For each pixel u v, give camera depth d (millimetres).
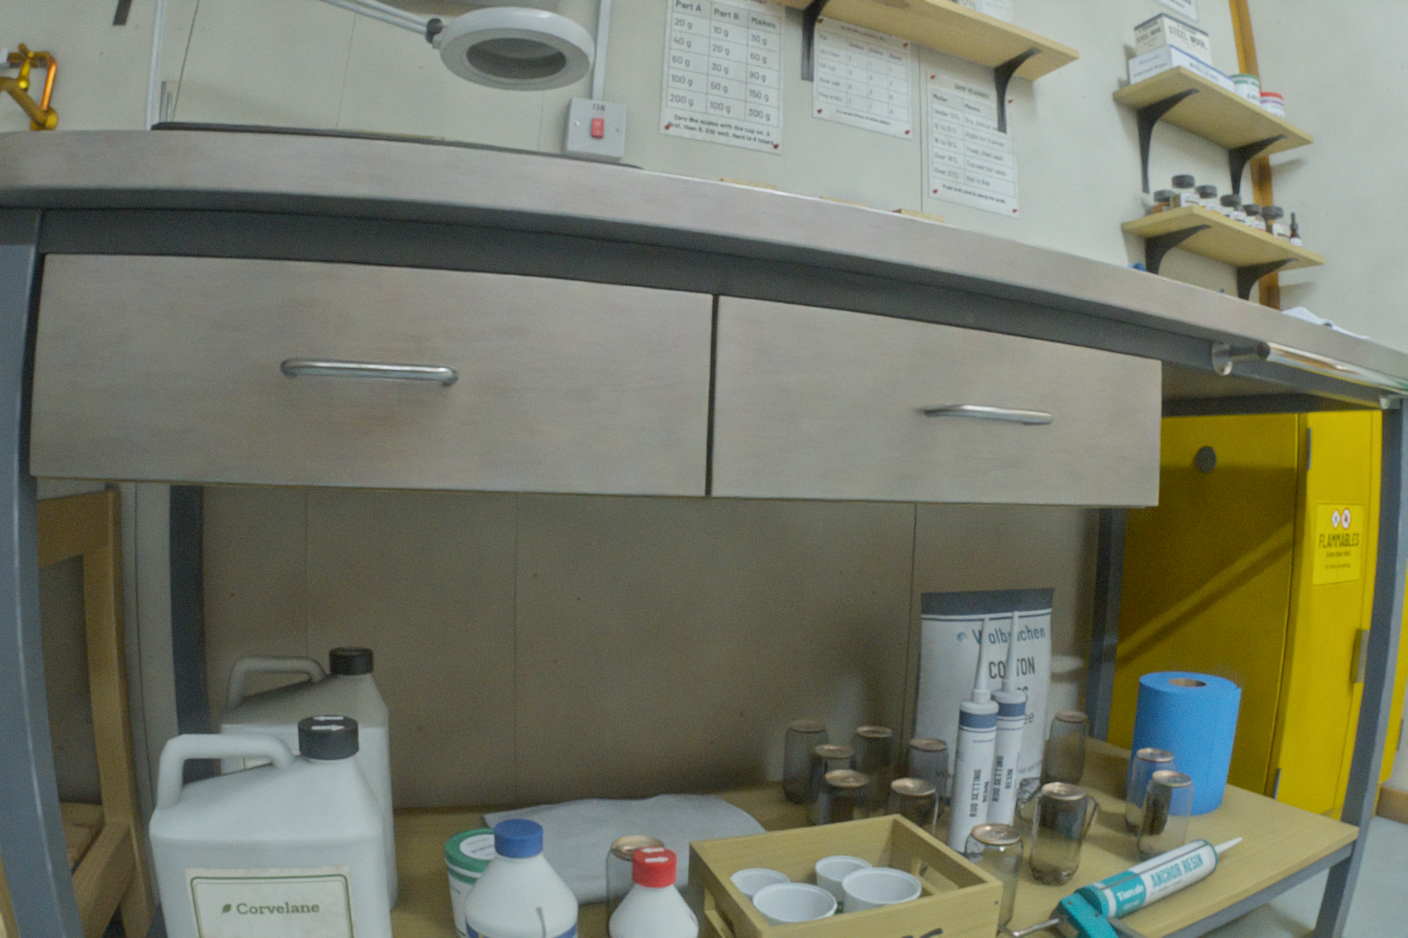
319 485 505
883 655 1463
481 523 1211
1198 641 1454
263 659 829
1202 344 813
